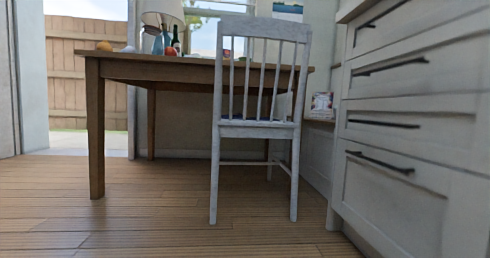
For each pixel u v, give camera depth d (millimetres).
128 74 851
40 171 1183
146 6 996
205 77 883
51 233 642
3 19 1341
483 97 303
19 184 993
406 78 442
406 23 441
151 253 578
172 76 869
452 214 337
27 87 1524
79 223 702
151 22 1168
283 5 1604
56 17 2547
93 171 862
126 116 2711
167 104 1593
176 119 1611
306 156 1260
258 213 828
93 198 873
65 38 2580
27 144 1542
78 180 1078
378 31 532
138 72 854
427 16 394
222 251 600
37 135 1621
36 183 1014
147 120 1478
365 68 576
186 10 1648
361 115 585
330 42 1673
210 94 1618
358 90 593
